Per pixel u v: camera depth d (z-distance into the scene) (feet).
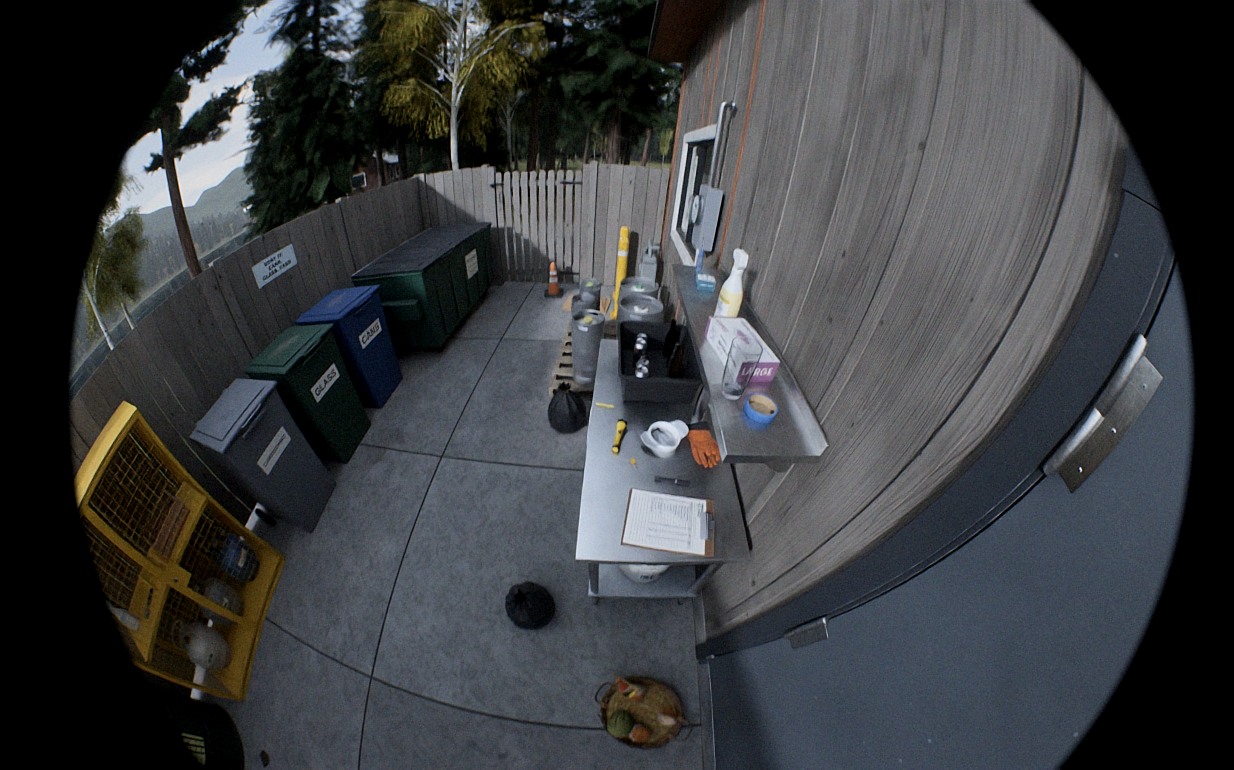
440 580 5.093
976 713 0.453
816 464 2.476
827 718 1.423
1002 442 0.825
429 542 5.622
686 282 4.478
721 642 3.713
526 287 14.730
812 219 2.498
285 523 4.849
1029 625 0.439
